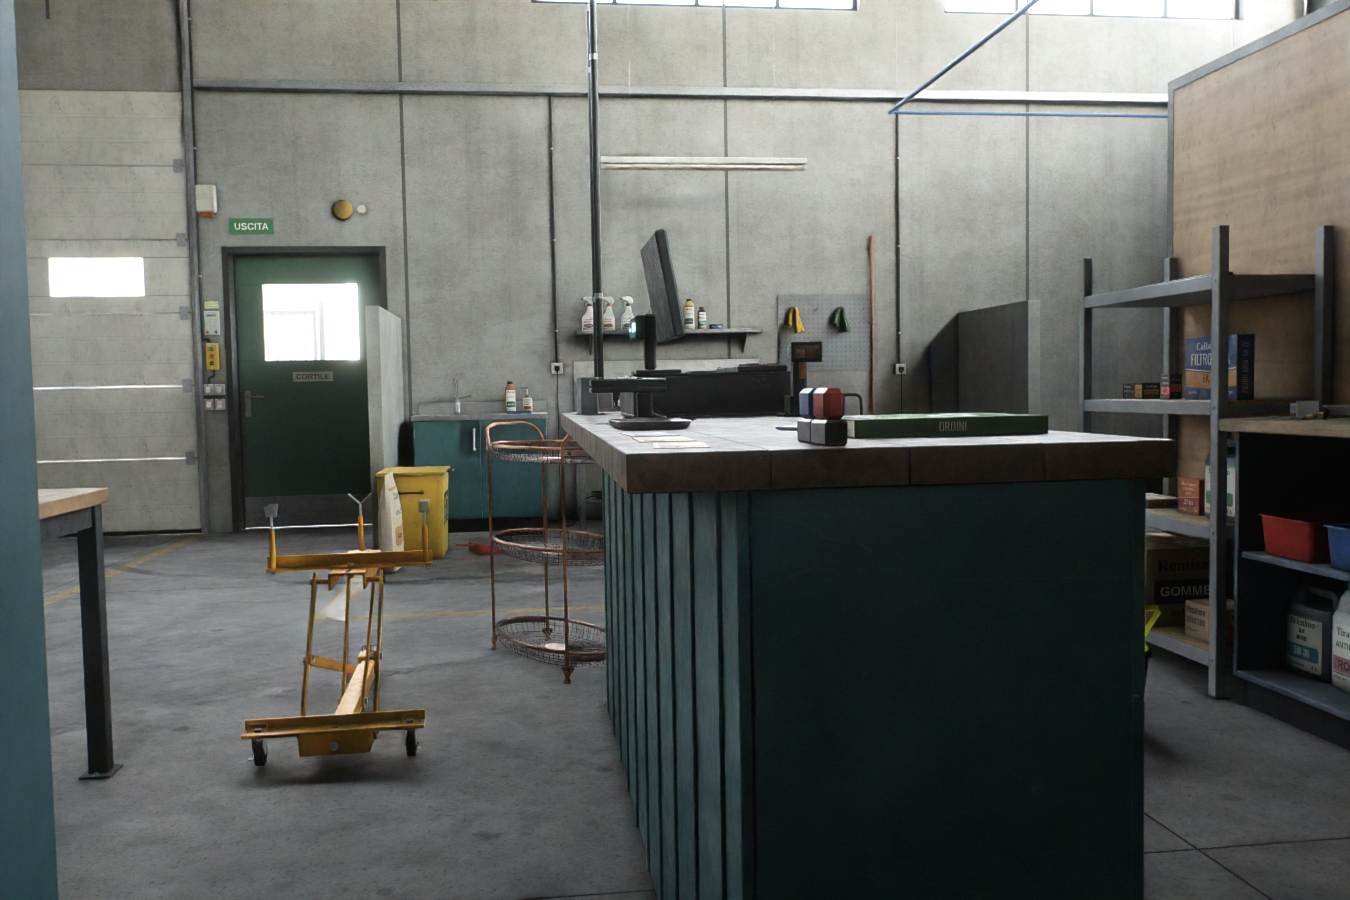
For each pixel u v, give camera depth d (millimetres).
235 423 8497
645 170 8776
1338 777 2859
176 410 8359
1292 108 3739
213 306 8419
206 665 4279
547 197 8691
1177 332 4431
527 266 8699
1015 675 1327
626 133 8742
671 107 8776
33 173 8148
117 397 8303
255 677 4082
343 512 8771
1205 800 2719
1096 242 9279
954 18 9026
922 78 9019
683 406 2793
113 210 8231
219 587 6031
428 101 8539
